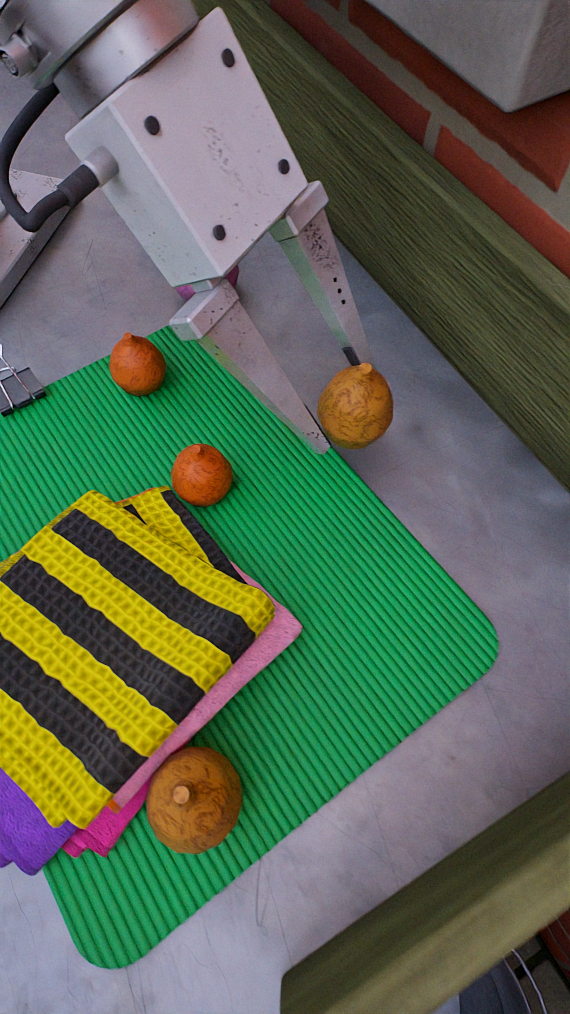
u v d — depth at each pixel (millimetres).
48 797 266
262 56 473
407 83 389
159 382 402
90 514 335
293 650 330
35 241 476
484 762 305
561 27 251
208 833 253
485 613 342
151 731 262
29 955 271
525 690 321
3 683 288
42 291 466
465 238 359
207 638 283
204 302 270
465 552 359
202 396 413
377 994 184
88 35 207
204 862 284
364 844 289
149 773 275
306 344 438
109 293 464
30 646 296
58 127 565
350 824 293
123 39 214
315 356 433
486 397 410
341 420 326
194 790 246
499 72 267
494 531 366
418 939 194
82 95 229
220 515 370
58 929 275
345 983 198
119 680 287
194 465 341
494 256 345
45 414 407
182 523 348
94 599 307
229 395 414
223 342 282
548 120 312
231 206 255
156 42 218
